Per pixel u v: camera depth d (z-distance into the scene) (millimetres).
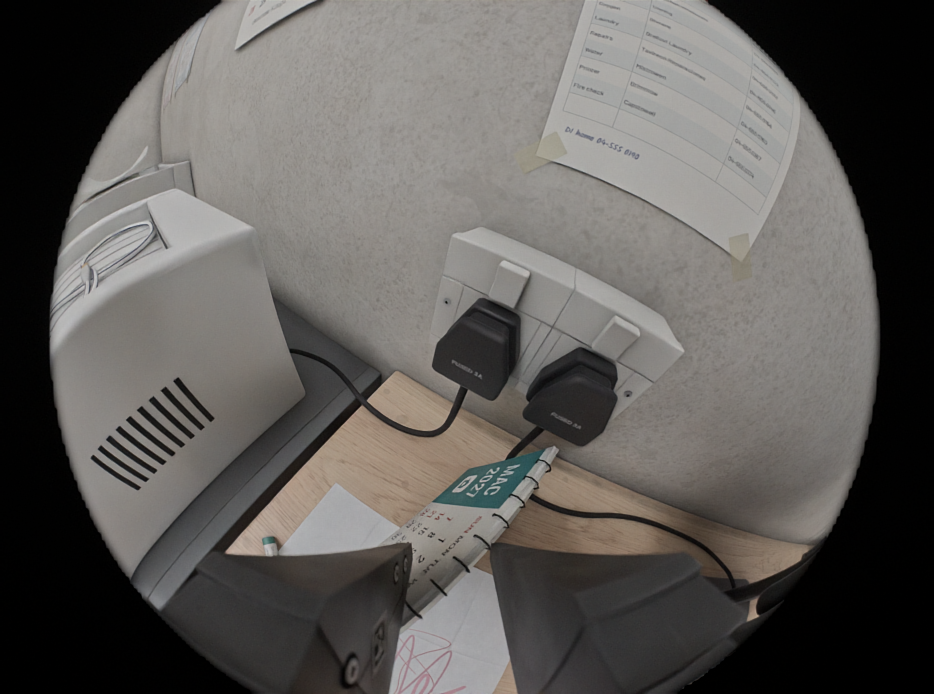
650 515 209
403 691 61
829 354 64
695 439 165
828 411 71
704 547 166
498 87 103
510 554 61
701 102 59
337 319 306
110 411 52
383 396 263
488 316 128
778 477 124
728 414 138
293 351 265
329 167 181
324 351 320
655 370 112
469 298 143
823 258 51
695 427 160
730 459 153
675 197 96
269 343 179
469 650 98
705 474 176
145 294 69
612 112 87
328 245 237
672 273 119
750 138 53
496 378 127
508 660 92
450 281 142
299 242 258
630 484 235
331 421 250
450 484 208
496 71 97
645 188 102
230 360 145
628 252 127
